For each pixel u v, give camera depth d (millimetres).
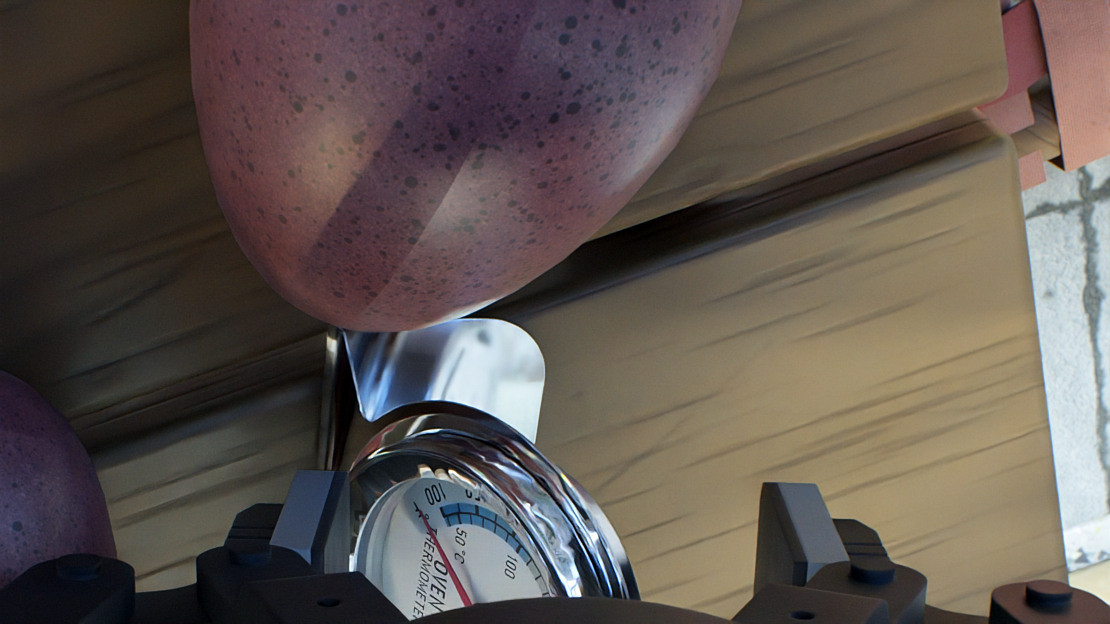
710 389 309
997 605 233
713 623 154
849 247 301
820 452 318
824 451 318
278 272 244
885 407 316
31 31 262
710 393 309
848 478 322
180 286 284
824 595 219
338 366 289
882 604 218
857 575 239
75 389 289
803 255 300
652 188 289
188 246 281
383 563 299
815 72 285
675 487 317
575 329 299
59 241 277
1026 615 229
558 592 262
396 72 215
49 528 253
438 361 297
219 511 304
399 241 230
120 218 277
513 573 279
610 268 298
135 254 280
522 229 230
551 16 212
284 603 214
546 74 215
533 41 213
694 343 304
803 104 287
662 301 299
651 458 313
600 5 213
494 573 282
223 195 242
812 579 239
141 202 276
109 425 301
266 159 229
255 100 225
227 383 301
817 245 299
